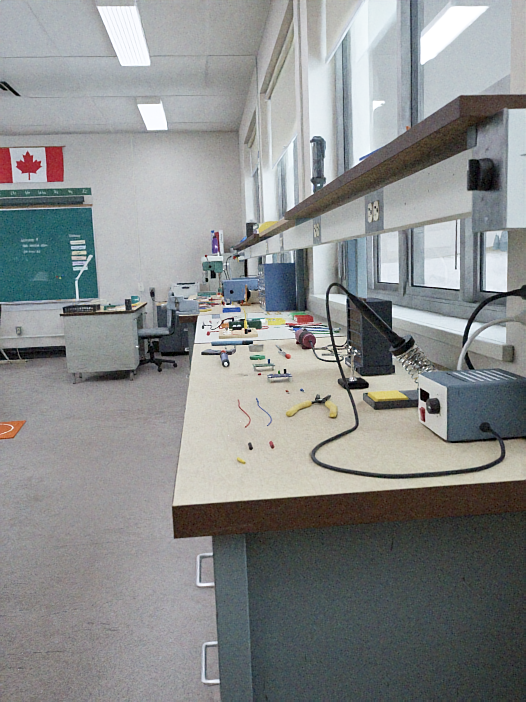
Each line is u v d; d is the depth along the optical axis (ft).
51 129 25.264
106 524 9.165
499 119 2.005
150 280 27.427
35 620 6.701
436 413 2.786
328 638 2.505
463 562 2.518
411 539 2.481
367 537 2.461
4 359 27.220
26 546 8.530
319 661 2.515
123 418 15.676
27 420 15.864
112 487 10.719
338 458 2.599
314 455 2.599
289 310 10.932
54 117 23.336
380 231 3.528
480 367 4.079
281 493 2.228
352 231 4.047
